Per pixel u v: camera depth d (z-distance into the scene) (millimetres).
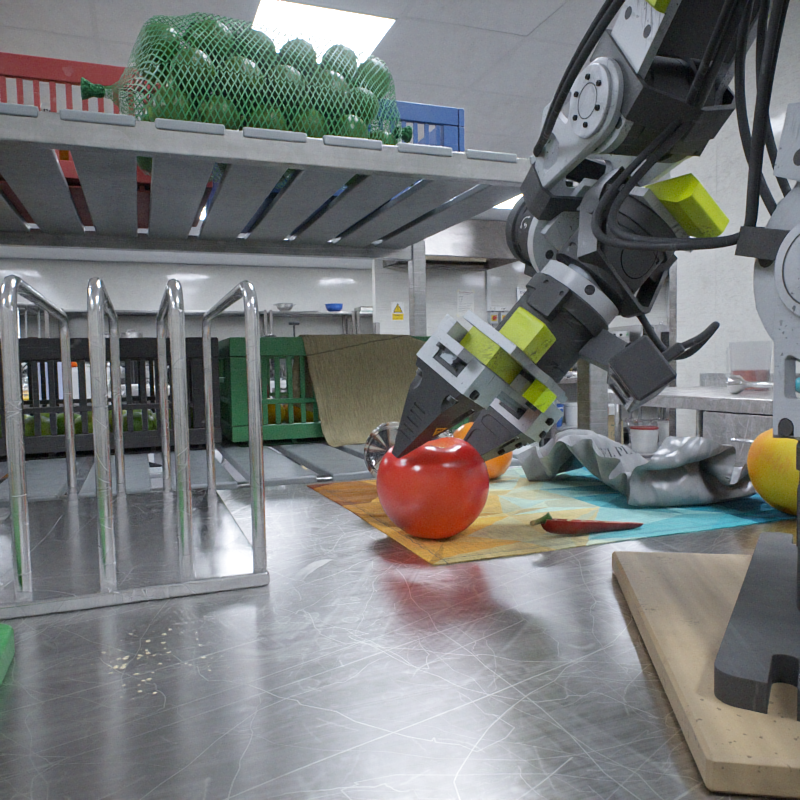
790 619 263
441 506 444
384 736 226
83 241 1232
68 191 944
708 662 250
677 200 407
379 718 238
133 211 1060
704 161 3019
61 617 342
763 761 189
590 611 336
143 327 9256
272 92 769
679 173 3159
